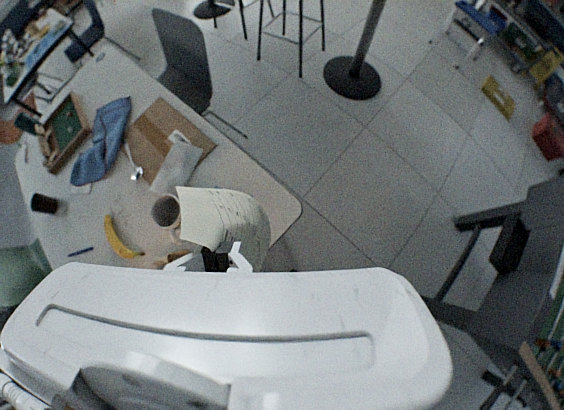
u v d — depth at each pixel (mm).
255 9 1618
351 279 94
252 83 1457
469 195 1228
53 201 581
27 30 832
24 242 1408
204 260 140
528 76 1368
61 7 1860
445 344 51
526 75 1321
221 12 1619
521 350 315
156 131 606
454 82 1380
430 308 902
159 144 598
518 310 406
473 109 1330
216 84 1477
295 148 1354
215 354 65
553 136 1003
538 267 411
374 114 1362
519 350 318
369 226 1250
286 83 1439
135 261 551
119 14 1836
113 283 93
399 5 1571
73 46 1189
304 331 71
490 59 1418
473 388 980
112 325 72
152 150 596
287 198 552
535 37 839
